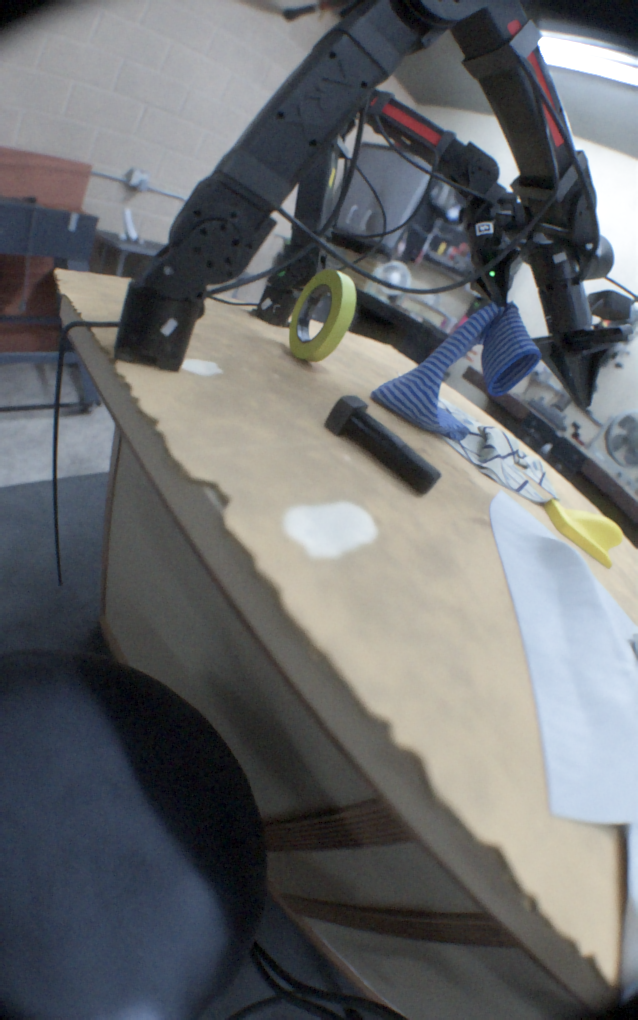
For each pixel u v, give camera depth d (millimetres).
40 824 212
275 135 166
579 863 99
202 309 265
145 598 651
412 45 126
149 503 549
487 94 179
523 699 165
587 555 415
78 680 322
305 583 165
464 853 116
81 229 1082
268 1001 308
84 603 1011
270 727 436
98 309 325
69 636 917
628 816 114
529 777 128
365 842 340
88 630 958
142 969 155
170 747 314
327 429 311
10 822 201
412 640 166
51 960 133
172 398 240
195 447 208
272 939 548
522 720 153
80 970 136
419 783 128
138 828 246
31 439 1402
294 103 151
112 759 282
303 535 190
